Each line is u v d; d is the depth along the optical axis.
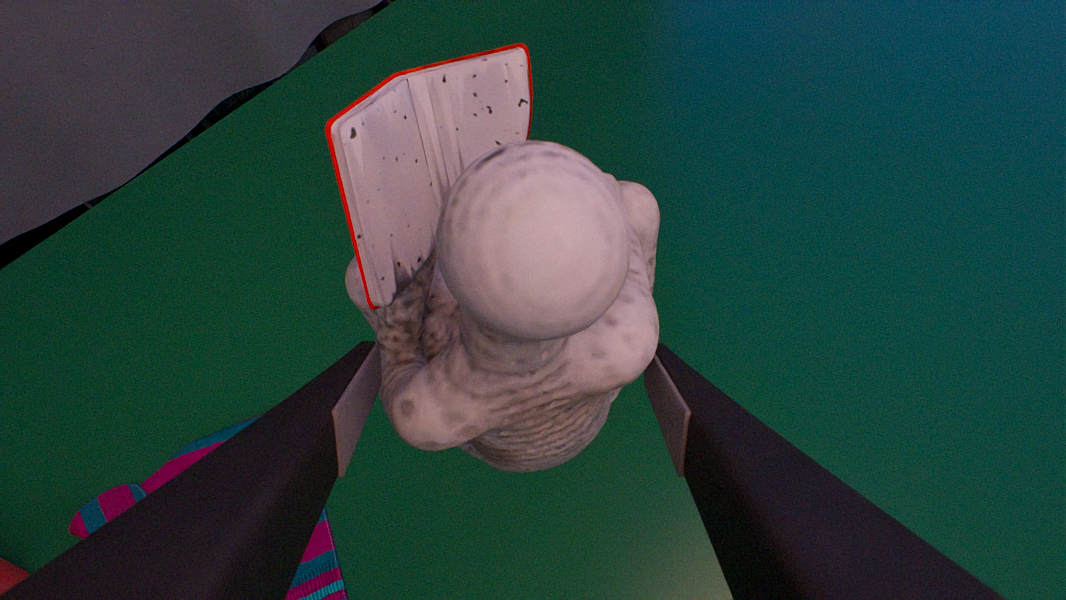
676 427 0.134
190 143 0.682
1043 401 0.470
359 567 0.454
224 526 0.087
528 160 0.091
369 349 0.157
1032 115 0.603
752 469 0.104
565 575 0.439
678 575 0.433
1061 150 0.580
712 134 0.625
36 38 0.539
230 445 0.108
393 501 0.475
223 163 0.663
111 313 0.581
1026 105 0.610
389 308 0.167
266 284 0.582
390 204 0.134
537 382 0.136
